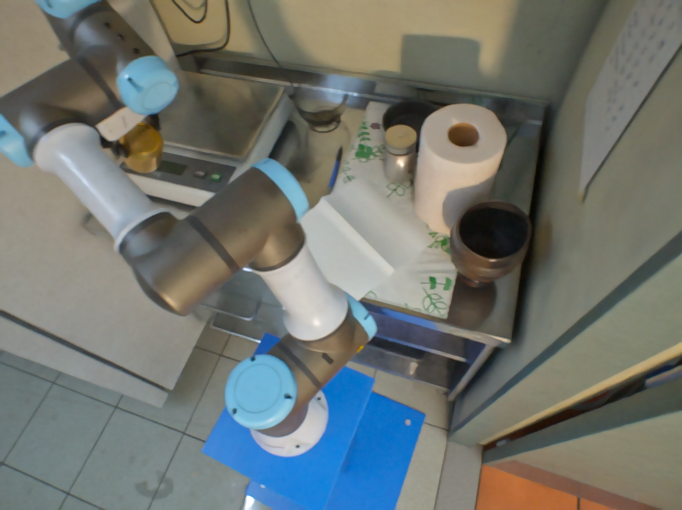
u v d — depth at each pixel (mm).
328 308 522
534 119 959
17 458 1514
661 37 439
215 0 980
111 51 418
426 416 1464
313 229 868
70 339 993
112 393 1602
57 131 388
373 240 833
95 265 1012
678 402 462
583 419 692
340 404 697
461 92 963
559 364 550
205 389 1578
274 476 653
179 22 1069
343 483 1373
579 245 548
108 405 1580
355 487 1365
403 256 817
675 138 362
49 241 879
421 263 808
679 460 614
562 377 586
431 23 863
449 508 1324
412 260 813
